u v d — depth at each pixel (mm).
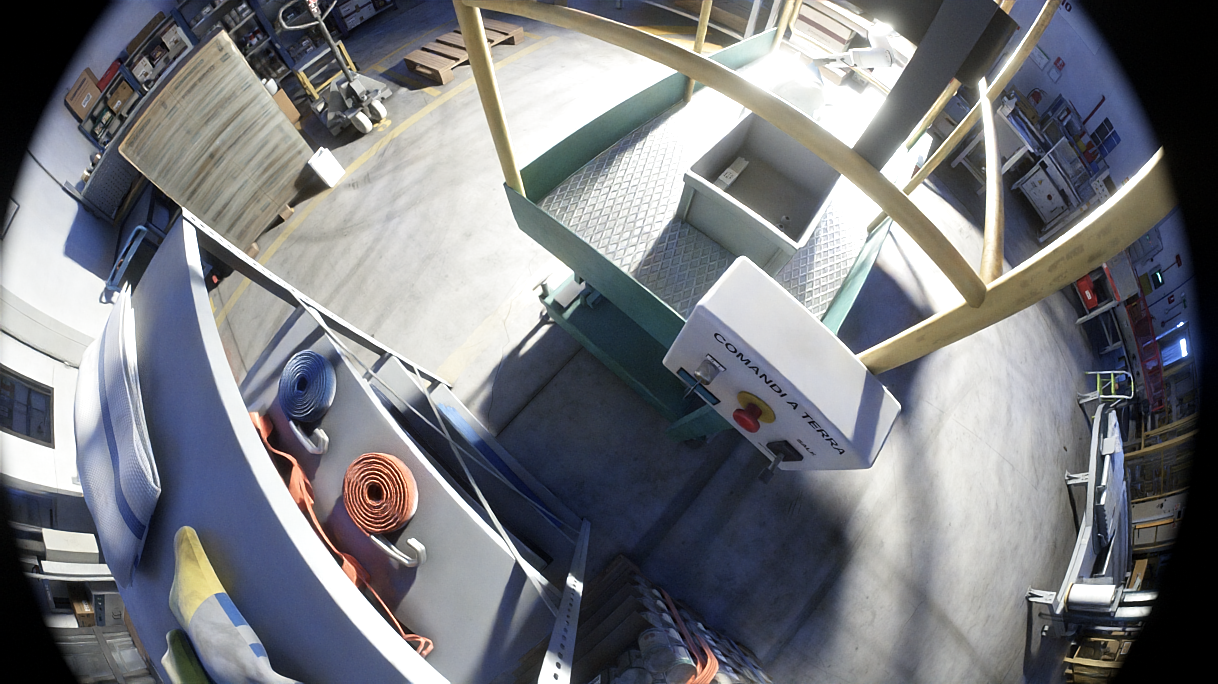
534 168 791
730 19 1977
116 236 1063
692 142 956
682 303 824
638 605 884
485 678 480
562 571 893
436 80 2119
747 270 397
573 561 754
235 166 1260
